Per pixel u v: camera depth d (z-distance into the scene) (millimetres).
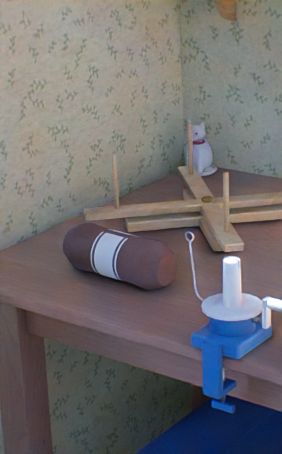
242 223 2022
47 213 2091
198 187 2085
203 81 2334
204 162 2305
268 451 2122
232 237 1830
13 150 1984
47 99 2032
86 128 2138
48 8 1990
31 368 1896
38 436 1946
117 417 2403
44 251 1927
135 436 2474
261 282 1763
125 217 2013
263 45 2219
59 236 1994
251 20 2218
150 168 2333
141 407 2472
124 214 1978
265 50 2220
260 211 2014
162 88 2315
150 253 1709
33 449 1941
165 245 1734
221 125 2340
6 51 1924
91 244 1776
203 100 2349
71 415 2267
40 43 1989
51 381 2194
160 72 2299
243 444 2149
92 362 2292
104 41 2134
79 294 1745
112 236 1765
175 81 2348
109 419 2380
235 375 1621
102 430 2366
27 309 1744
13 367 1886
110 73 2166
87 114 2133
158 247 1718
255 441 2157
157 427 2541
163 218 1998
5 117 1952
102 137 2183
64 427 2256
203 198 2003
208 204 1992
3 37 1911
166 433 2191
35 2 1960
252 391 1611
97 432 2353
